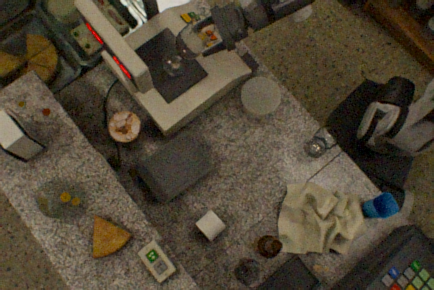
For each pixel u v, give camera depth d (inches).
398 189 75.53
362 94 81.65
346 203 44.39
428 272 39.08
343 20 93.72
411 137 58.48
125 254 37.63
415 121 54.97
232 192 46.26
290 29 92.85
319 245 41.94
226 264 44.15
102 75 49.84
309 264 44.30
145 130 48.05
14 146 35.93
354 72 90.24
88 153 40.13
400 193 74.70
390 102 74.06
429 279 38.63
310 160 47.42
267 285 43.12
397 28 88.68
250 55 49.35
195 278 43.71
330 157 47.56
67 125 40.87
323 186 46.62
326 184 46.69
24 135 35.89
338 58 91.10
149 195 46.00
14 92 41.72
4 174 39.43
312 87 89.10
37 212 38.52
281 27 92.95
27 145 37.38
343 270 44.19
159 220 45.28
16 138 35.38
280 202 46.05
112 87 49.44
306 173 47.00
